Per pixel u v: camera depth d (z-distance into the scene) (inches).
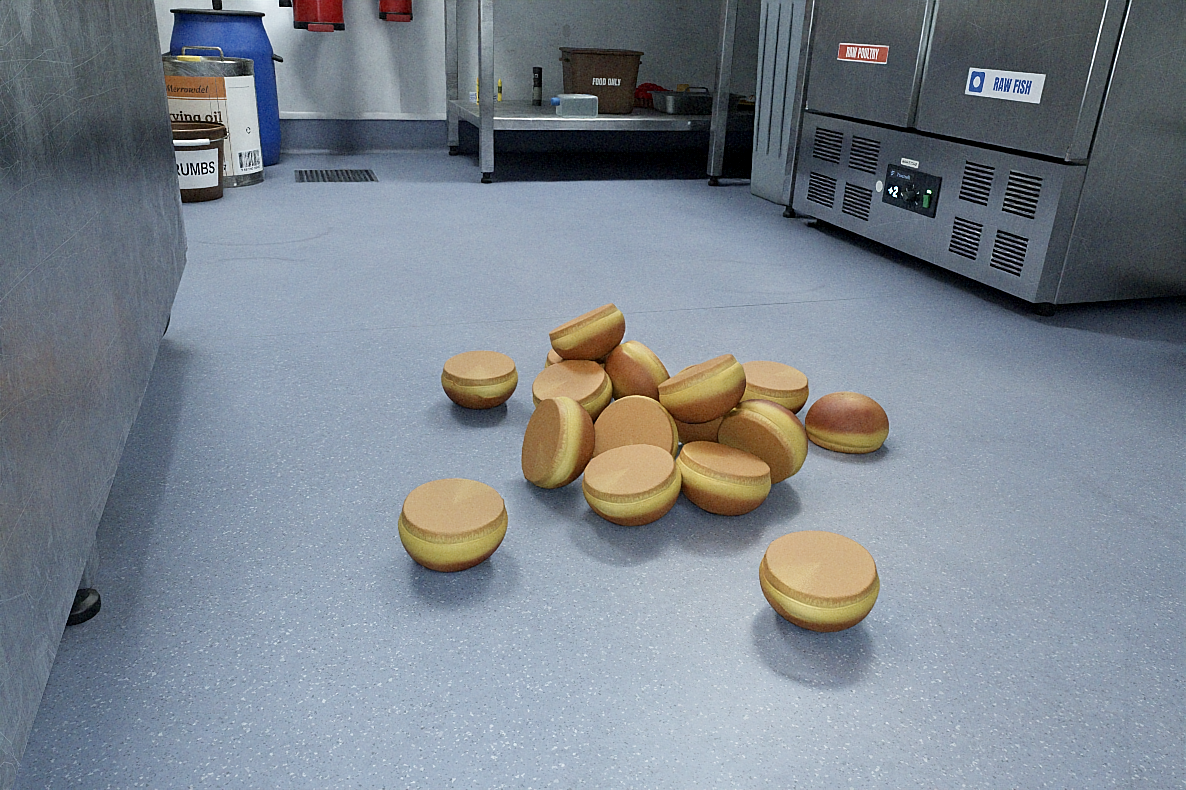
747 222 96.21
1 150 19.39
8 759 16.55
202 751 25.33
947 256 74.23
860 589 30.01
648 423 40.11
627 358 45.92
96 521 24.78
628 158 136.69
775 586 30.68
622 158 136.42
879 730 27.20
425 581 33.31
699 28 139.03
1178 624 32.81
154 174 42.84
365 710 27.07
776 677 29.22
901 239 79.64
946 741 26.90
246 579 32.96
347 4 122.26
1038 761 26.31
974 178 70.59
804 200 94.05
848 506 39.89
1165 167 64.78
